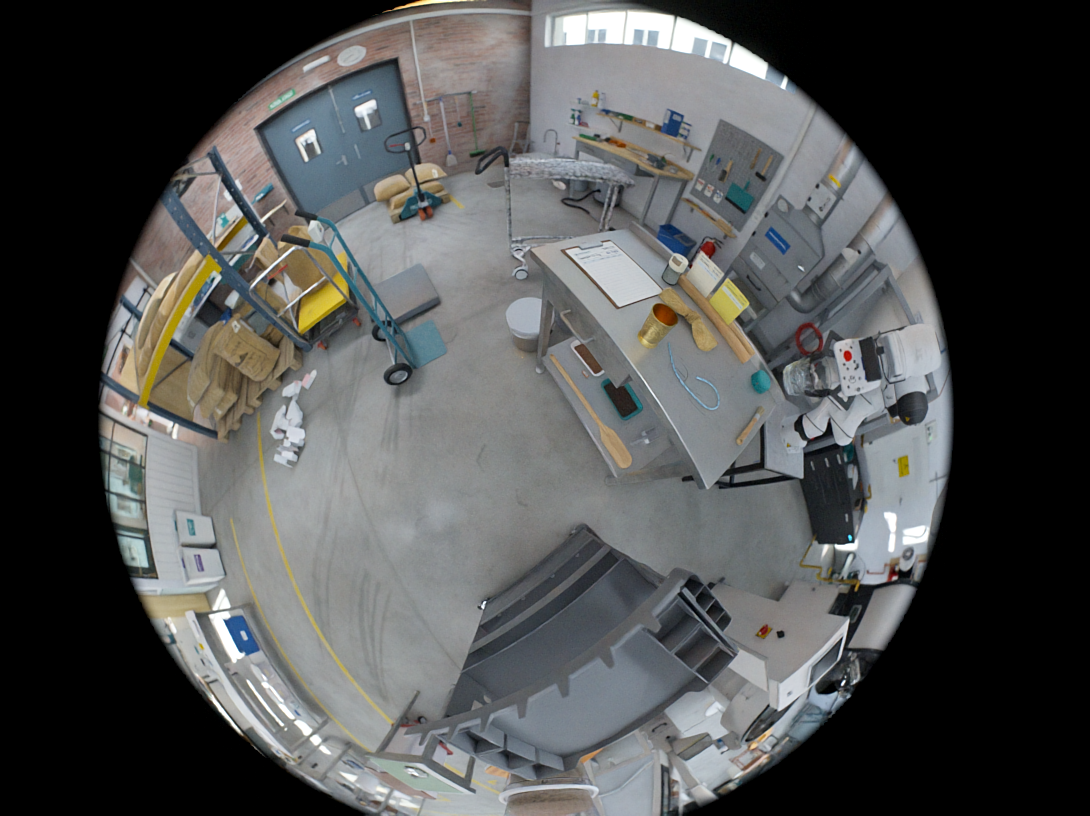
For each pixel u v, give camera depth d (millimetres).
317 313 1370
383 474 1372
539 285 1805
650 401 588
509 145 2527
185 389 834
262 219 1257
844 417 370
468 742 205
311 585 1091
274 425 1358
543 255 708
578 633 540
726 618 345
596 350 765
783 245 721
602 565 788
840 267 381
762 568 1119
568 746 216
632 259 713
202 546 788
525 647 526
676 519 1294
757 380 552
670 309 517
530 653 518
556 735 238
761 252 929
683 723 637
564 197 2350
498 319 1699
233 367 1319
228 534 1079
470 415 1488
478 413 1492
